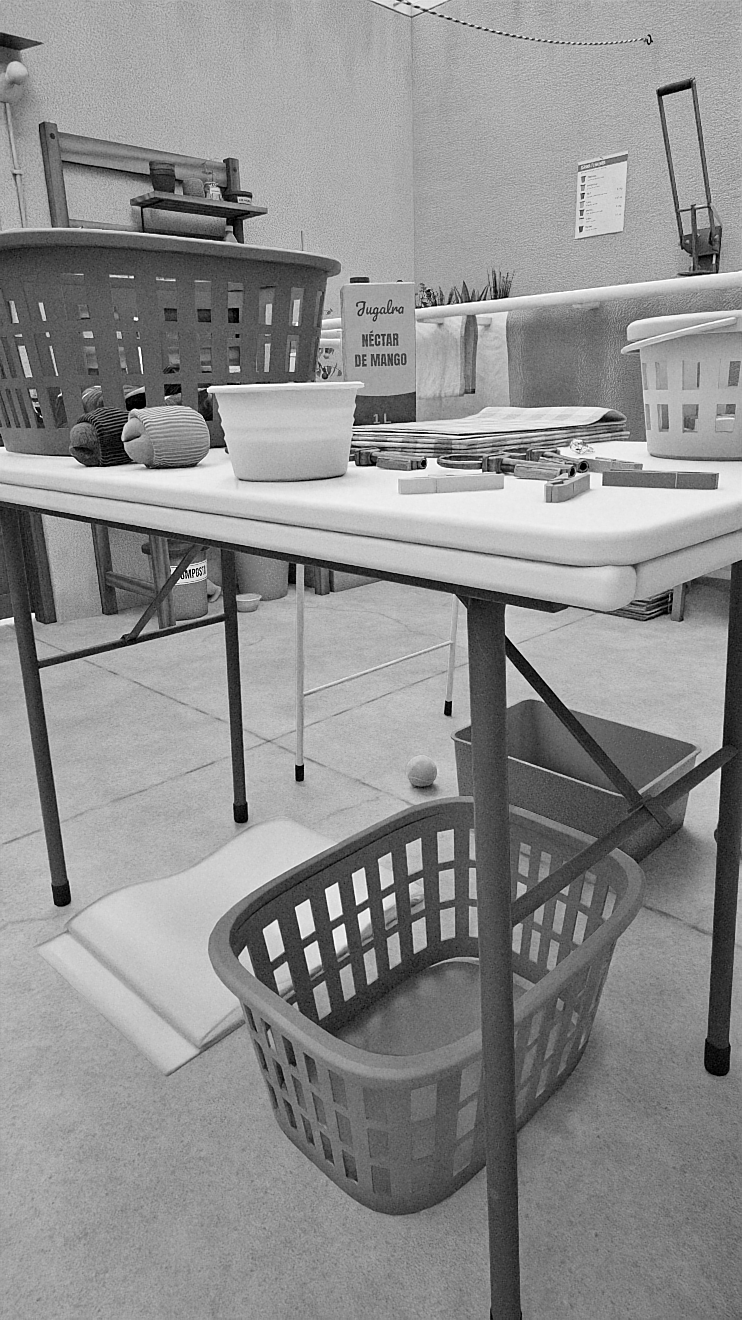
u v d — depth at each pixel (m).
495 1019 0.621
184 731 2.064
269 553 0.637
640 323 0.719
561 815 1.447
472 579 0.469
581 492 0.544
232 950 0.919
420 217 3.906
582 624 2.854
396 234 3.879
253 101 3.225
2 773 1.866
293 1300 0.769
